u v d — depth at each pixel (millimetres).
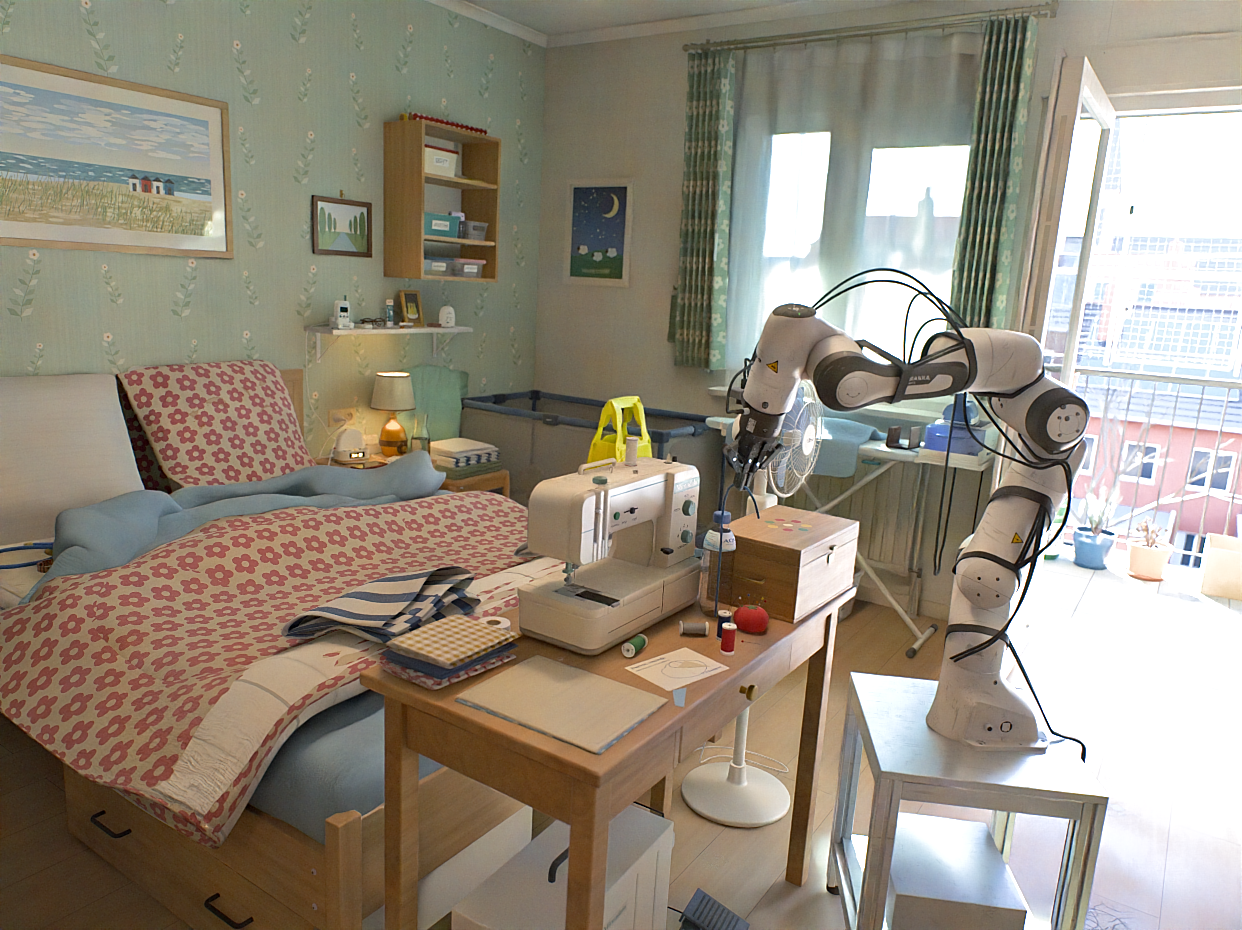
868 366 1403
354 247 3818
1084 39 3279
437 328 4061
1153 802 2527
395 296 4062
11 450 2578
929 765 1607
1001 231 3362
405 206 3845
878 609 3963
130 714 1653
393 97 3871
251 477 3108
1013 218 3373
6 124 2684
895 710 1814
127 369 3113
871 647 3529
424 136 3743
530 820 2086
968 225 3458
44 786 2309
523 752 1231
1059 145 2591
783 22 3903
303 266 3634
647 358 4550
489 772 1337
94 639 1856
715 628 1676
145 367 3106
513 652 1519
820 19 3811
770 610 1746
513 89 4479
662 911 1801
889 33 3606
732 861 2162
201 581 2124
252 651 1828
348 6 3611
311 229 3637
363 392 3999
